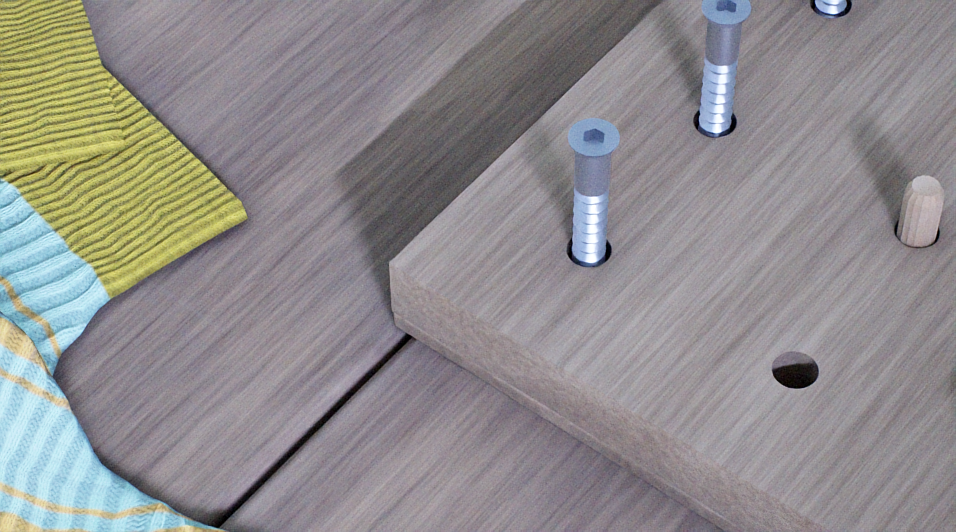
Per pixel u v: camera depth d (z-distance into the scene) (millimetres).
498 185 510
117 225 524
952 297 490
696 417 472
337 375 504
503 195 508
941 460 465
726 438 468
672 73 530
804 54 533
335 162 542
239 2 574
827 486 461
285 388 502
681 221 503
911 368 479
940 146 516
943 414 472
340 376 504
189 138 547
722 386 476
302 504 484
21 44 554
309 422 498
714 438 468
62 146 533
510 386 497
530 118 550
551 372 483
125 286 516
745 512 470
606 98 525
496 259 497
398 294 502
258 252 525
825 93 526
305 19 570
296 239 528
